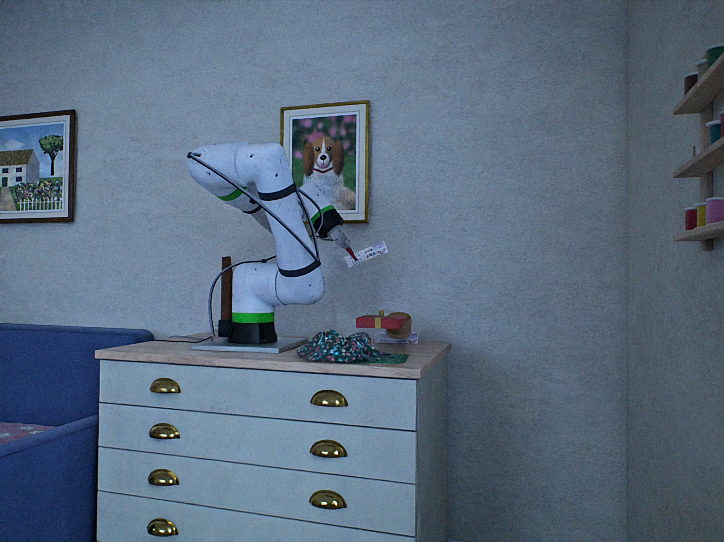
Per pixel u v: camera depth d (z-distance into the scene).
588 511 1.784
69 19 2.438
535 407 1.838
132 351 1.583
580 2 1.827
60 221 2.395
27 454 1.468
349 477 1.382
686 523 1.126
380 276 2.002
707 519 1.000
